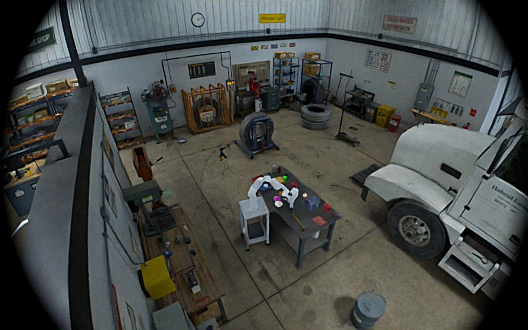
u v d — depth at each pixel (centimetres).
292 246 378.3
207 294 255.1
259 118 630.6
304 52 927.3
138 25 591.8
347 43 872.4
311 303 329.7
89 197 156.0
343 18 847.1
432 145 358.5
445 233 325.8
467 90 576.2
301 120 810.4
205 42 710.3
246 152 657.0
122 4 545.2
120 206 260.6
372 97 849.3
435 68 630.7
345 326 300.8
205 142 723.9
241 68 810.6
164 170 602.4
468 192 288.8
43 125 571.9
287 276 366.1
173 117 776.8
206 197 518.2
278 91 875.8
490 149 251.1
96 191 179.9
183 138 737.4
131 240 250.3
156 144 715.3
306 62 957.2
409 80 716.0
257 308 324.5
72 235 99.3
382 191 397.3
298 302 331.4
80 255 101.6
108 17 542.5
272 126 669.0
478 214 282.6
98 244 140.0
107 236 158.0
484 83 532.9
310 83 944.9
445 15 556.2
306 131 784.6
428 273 359.3
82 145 168.8
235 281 359.0
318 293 342.1
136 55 625.3
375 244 413.1
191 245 309.9
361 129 797.4
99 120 301.8
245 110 875.2
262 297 338.1
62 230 98.3
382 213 475.8
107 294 120.9
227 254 399.5
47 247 89.7
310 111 790.4
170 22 629.6
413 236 360.2
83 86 300.8
